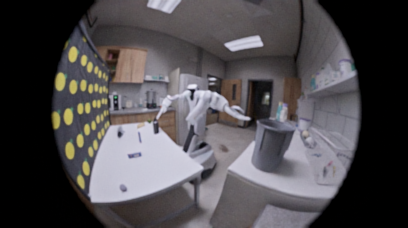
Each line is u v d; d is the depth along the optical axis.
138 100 1.751
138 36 1.333
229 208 0.259
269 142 0.220
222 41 2.270
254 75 3.034
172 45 2.059
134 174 0.333
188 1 0.821
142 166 0.421
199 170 0.495
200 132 1.145
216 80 9.323
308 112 0.813
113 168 0.289
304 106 0.866
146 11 0.825
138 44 1.414
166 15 1.121
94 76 0.327
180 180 0.393
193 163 0.557
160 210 0.484
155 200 0.598
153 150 0.625
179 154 0.640
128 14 0.670
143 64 1.432
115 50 0.928
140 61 1.369
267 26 1.160
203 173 1.059
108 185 0.161
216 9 1.036
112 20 0.541
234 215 0.233
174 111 1.905
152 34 1.566
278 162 0.210
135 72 1.353
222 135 2.813
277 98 2.502
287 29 0.934
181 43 2.233
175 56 2.215
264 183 0.180
